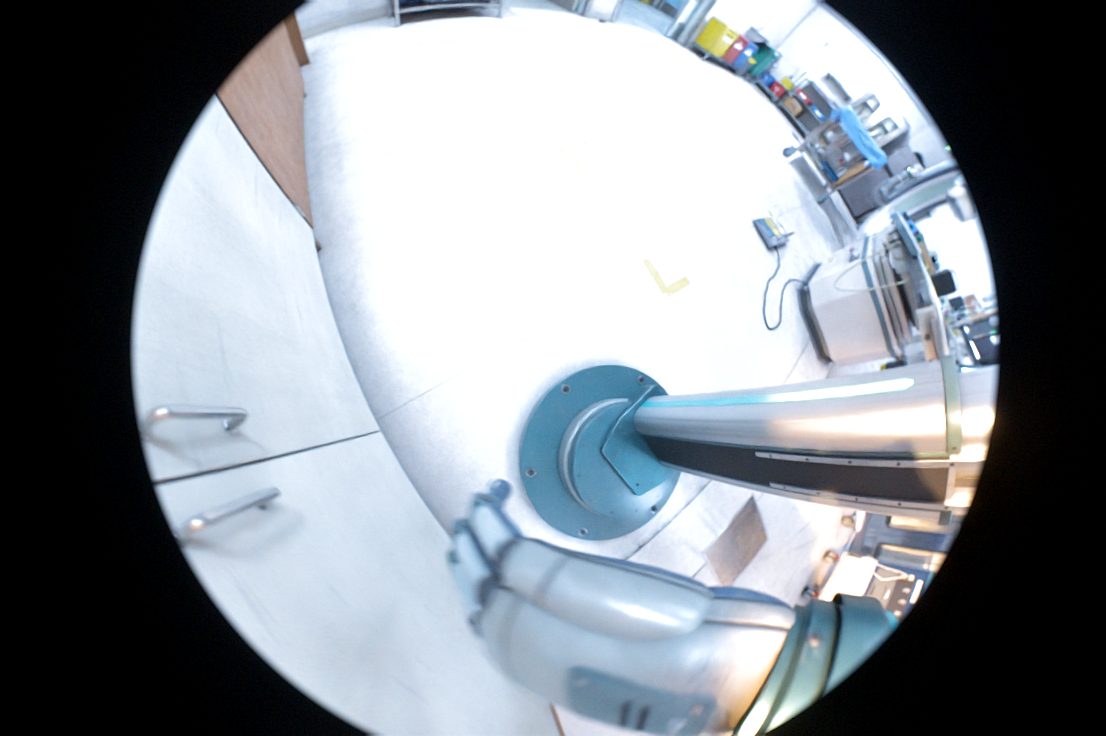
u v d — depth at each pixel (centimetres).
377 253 68.7
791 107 286.1
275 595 8.7
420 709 9.9
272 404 21.5
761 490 36.5
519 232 83.8
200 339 12.3
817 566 103.9
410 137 78.9
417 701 10.7
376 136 74.6
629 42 167.5
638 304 91.6
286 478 18.4
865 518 133.3
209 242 14.7
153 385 5.9
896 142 172.7
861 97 166.8
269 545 11.4
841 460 20.3
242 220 22.1
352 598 16.1
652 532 76.6
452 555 10.7
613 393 77.2
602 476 61.8
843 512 121.7
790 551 96.3
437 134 82.5
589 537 66.4
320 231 63.3
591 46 139.5
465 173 82.5
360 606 16.2
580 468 60.7
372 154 73.0
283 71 34.3
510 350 75.6
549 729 17.4
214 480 9.3
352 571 19.2
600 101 116.4
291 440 22.4
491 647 5.5
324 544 18.1
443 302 72.5
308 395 30.6
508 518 9.1
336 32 76.5
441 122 84.2
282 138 38.2
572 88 113.0
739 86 250.9
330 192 66.0
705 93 177.9
